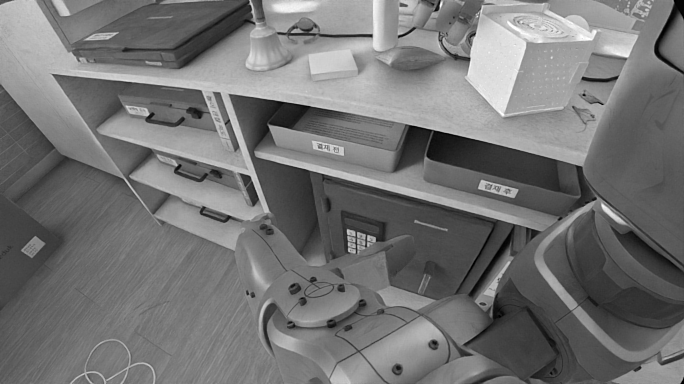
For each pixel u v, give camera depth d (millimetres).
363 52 515
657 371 561
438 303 271
